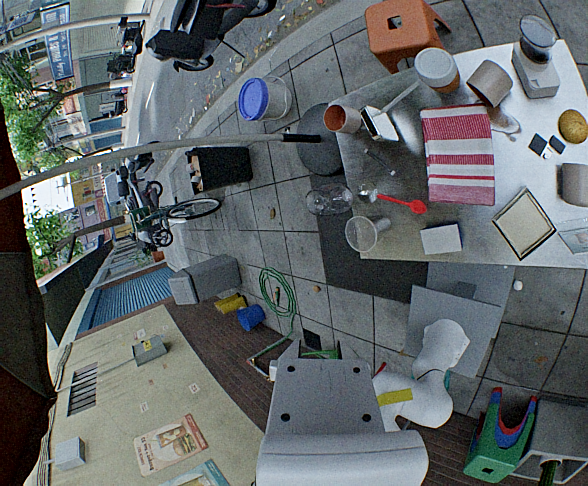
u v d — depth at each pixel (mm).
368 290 1469
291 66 1278
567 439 339
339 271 1604
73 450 821
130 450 1083
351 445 63
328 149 1246
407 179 549
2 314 503
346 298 1635
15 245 772
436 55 286
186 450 1176
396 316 1353
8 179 618
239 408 1592
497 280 828
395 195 591
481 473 581
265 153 1784
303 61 1199
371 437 66
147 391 1773
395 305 1337
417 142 492
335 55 1031
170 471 981
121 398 1637
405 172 546
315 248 1712
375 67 914
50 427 982
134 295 5045
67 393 1537
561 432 400
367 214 679
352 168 662
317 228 1634
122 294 5286
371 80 965
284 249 2002
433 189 491
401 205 588
